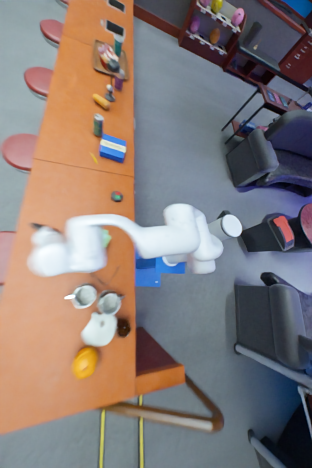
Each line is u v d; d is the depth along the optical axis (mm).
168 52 3104
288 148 2441
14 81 2168
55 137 969
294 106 2369
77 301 729
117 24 1552
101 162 1024
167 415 643
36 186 847
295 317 1340
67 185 904
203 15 3091
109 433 1302
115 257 872
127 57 1446
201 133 2669
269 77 3869
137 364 855
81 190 923
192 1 2893
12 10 2537
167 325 1551
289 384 1798
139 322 1476
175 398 1388
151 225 1825
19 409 589
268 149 2055
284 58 4416
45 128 965
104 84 1245
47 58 2479
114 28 1566
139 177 1972
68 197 886
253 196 2622
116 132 1140
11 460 1198
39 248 307
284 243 1764
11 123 1978
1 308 656
